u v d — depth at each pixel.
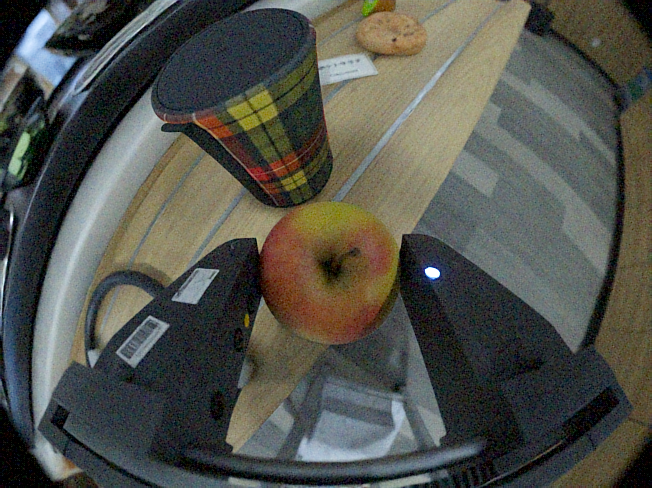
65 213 0.165
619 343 0.474
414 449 0.729
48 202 0.129
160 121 0.177
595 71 1.098
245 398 0.160
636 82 0.653
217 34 0.083
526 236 0.878
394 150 0.193
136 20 0.153
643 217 0.555
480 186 0.945
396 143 0.195
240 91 0.071
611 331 0.555
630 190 0.699
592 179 0.893
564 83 1.060
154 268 0.190
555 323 0.776
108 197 0.167
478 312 0.057
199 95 0.073
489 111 1.028
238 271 0.075
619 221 0.803
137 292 0.187
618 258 0.731
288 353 0.166
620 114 0.908
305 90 0.091
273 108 0.084
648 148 0.535
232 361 0.062
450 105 0.200
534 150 0.961
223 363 0.055
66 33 0.095
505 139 0.986
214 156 0.107
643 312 0.404
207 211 0.197
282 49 0.074
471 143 0.993
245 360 0.155
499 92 1.055
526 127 0.994
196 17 0.161
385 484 0.692
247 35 0.079
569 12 0.851
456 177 0.963
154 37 0.141
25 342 0.115
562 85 1.056
